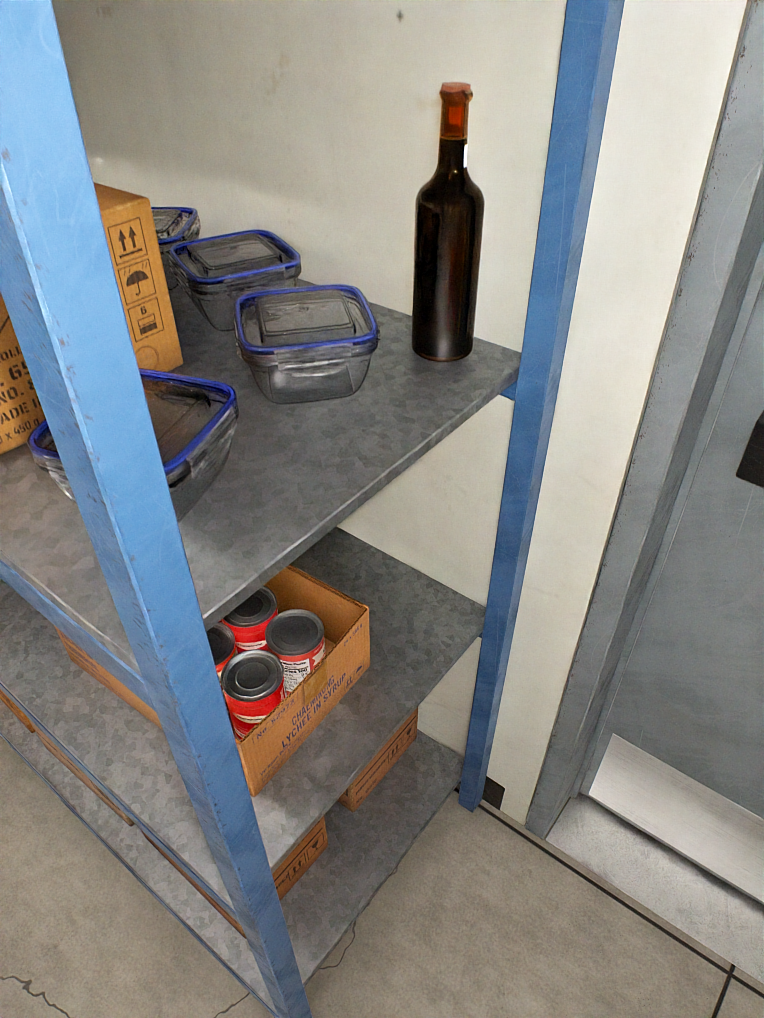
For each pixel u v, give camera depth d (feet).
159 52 3.274
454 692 4.625
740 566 3.303
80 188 0.961
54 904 4.554
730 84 2.000
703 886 4.633
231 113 3.201
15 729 5.126
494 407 3.155
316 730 3.312
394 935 4.437
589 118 2.124
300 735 3.210
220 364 2.801
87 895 4.603
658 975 4.241
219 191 3.525
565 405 2.912
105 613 1.807
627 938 4.409
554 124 2.195
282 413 2.527
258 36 2.882
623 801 4.849
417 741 5.078
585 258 2.523
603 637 3.462
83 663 3.490
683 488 3.221
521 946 4.383
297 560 4.180
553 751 4.244
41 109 0.876
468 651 4.278
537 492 3.193
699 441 3.049
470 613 3.867
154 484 1.302
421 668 3.586
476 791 4.857
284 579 3.638
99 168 4.051
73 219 0.972
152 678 1.638
